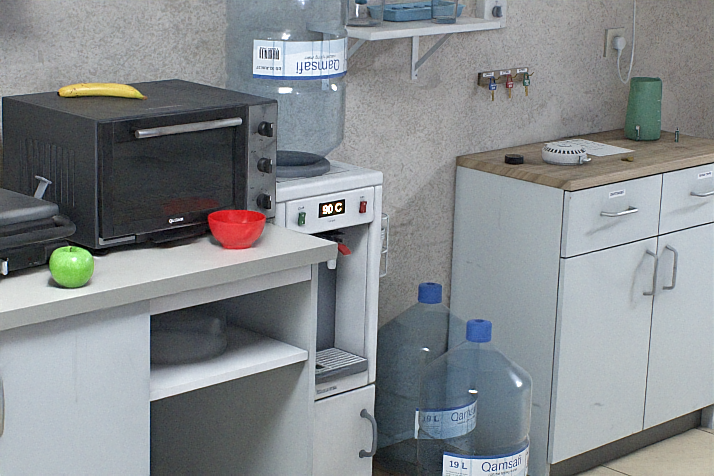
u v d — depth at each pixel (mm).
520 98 4627
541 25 4628
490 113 4550
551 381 4347
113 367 3037
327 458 3782
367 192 3702
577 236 4268
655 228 4507
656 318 4596
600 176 4277
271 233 3404
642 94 4746
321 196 3606
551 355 4332
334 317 3878
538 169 4326
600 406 4491
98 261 3148
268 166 3374
